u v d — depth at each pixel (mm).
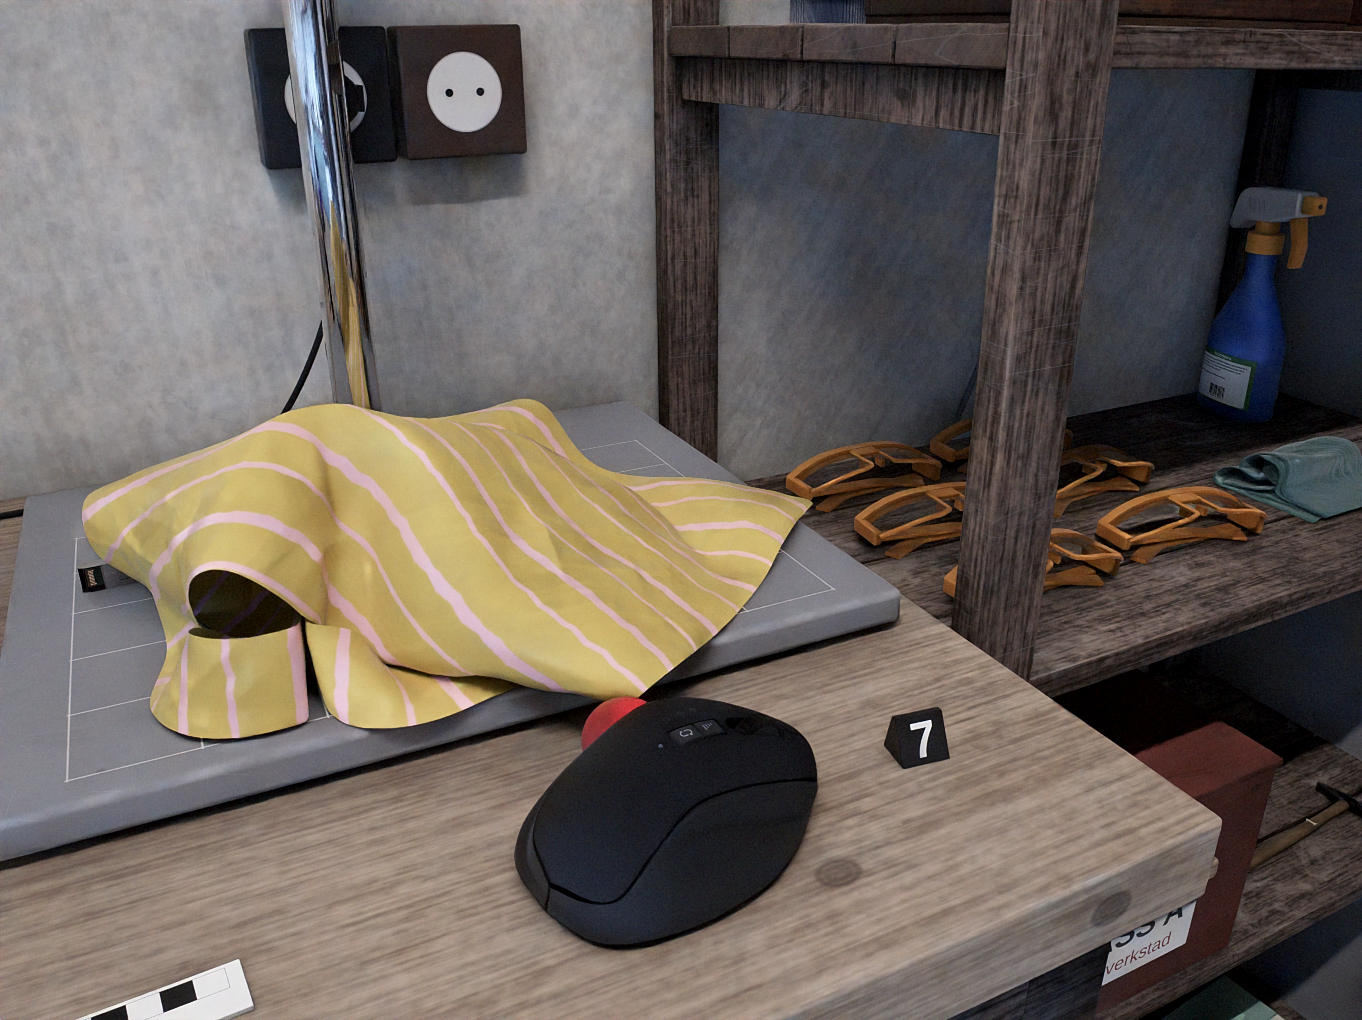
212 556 401
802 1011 337
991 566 568
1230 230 1138
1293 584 760
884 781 438
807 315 943
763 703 489
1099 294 1091
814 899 378
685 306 860
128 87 660
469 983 344
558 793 380
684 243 840
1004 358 524
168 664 473
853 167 911
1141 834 406
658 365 890
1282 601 748
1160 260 1113
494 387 838
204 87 679
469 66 717
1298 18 612
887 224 947
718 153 827
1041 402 542
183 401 740
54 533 603
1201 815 416
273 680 420
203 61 673
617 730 398
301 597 421
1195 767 834
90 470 728
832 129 890
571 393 869
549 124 785
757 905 376
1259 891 980
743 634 503
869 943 359
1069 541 746
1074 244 515
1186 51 533
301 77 601
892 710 483
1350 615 1169
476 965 351
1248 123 1095
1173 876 412
